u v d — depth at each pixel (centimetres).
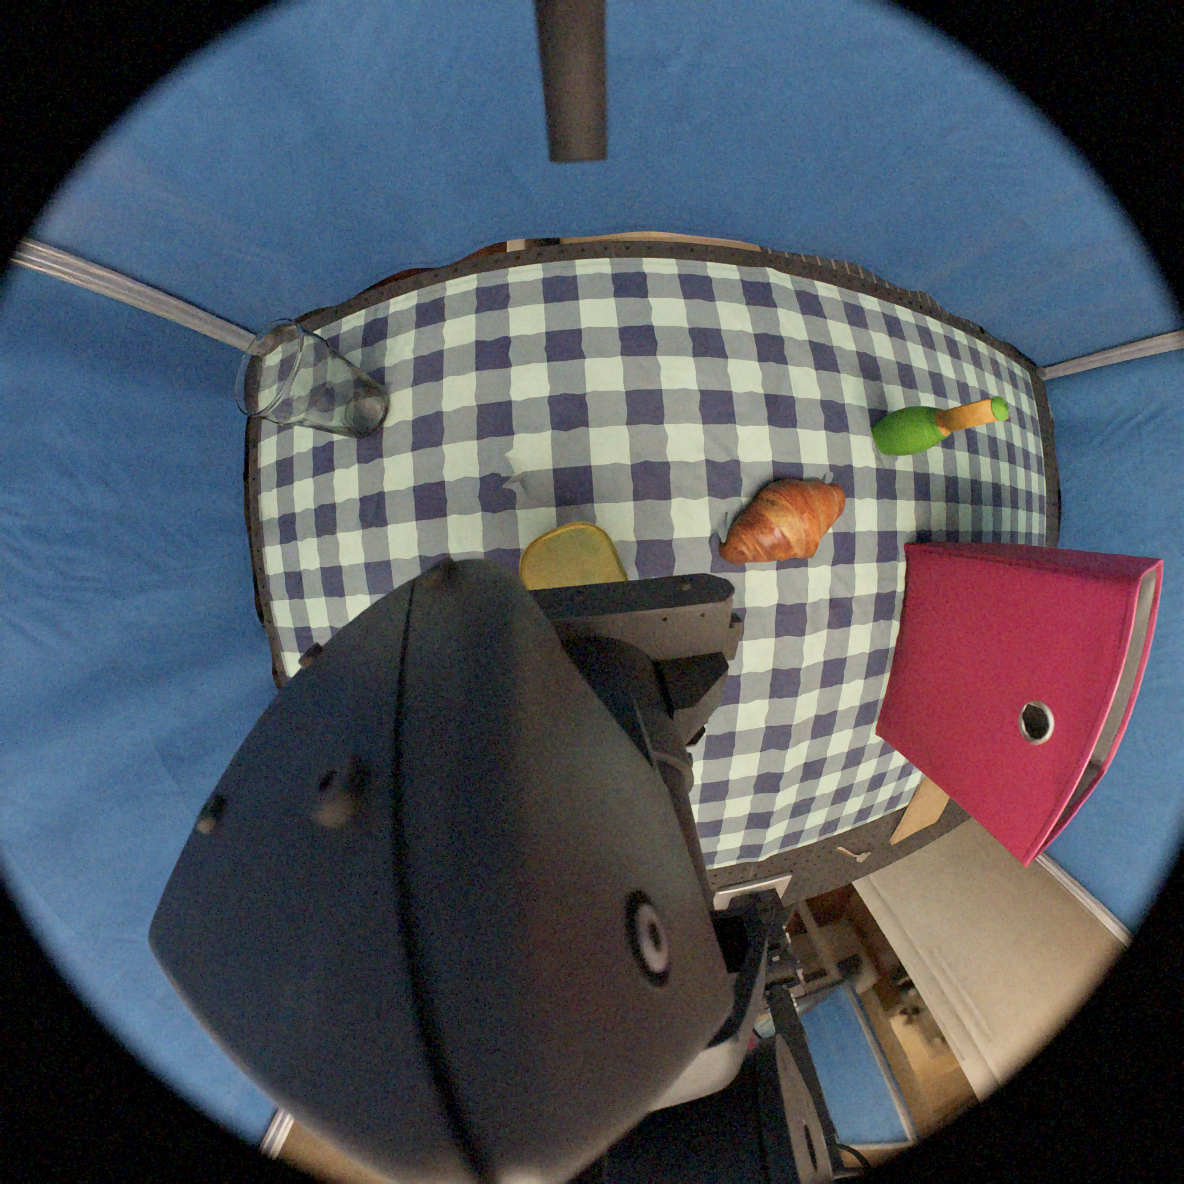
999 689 16.1
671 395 29.8
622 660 11.6
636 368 29.5
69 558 8.7
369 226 19.5
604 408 30.3
